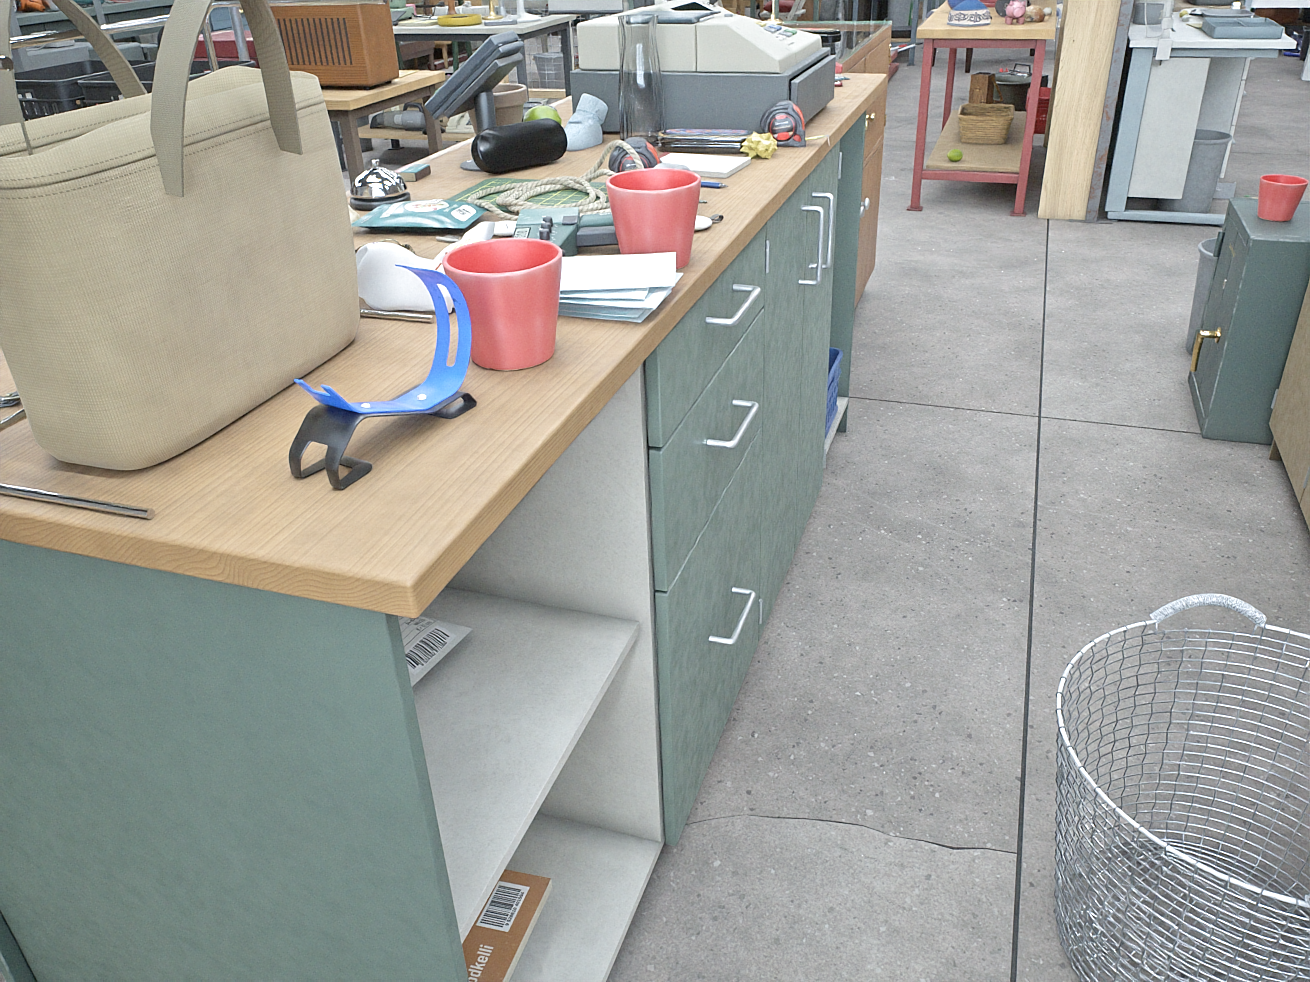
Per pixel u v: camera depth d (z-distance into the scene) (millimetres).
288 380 919
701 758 1590
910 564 2288
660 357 1139
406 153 6342
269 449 822
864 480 2622
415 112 5841
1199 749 1770
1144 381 3086
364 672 738
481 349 934
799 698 1919
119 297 729
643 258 1116
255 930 966
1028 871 1563
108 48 854
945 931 1478
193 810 900
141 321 747
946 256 4201
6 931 1143
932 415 2933
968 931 1476
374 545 692
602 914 1397
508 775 1086
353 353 994
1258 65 8298
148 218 737
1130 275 3926
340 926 914
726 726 1860
